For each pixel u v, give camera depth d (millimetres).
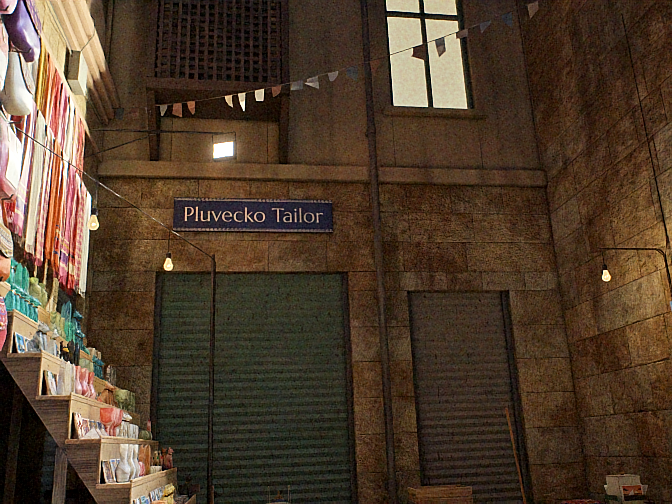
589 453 6116
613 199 5750
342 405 6160
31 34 2687
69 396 2794
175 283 6268
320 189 6657
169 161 6536
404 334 6323
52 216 4093
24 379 2797
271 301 6366
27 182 3609
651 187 5210
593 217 6082
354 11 7422
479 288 6586
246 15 6554
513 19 7727
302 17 7293
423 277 6532
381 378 6159
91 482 2714
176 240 6271
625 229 5565
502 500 6113
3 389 3835
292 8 7310
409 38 7590
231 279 6369
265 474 5865
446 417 6265
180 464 5787
